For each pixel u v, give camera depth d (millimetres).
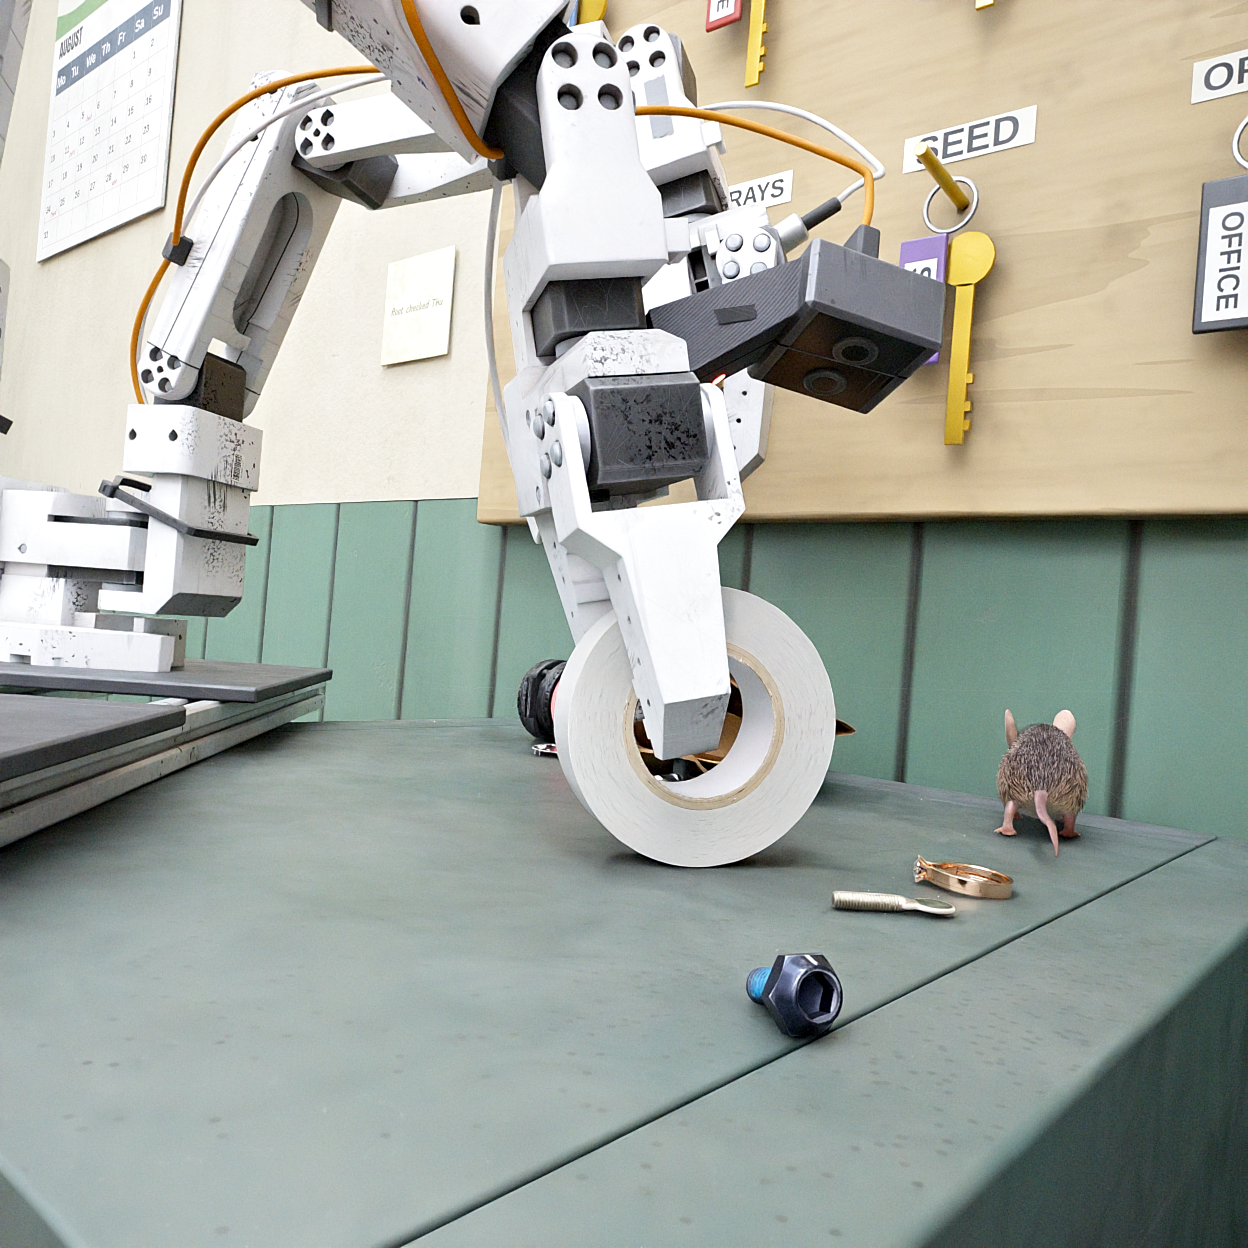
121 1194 102
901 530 489
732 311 275
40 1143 110
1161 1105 184
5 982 153
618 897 229
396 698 733
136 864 225
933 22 470
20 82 1309
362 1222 100
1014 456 435
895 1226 107
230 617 888
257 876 223
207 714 371
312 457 820
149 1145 111
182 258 425
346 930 191
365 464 773
